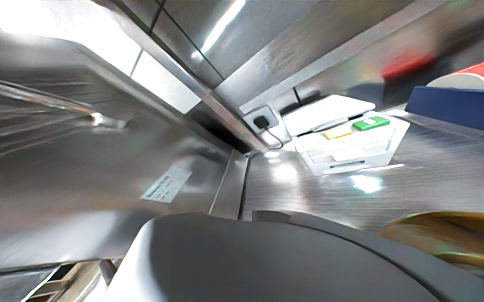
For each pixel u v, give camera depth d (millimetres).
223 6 160
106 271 163
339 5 140
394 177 161
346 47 165
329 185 199
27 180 85
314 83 217
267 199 245
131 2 162
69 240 87
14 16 182
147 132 171
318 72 194
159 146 176
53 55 129
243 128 299
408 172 157
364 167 179
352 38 159
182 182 178
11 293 67
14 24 190
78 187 102
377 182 167
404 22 142
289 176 261
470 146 144
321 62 182
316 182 216
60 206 91
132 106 172
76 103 109
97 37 197
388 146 134
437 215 93
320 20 151
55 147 102
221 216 206
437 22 146
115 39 198
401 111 234
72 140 111
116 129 143
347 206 164
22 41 115
